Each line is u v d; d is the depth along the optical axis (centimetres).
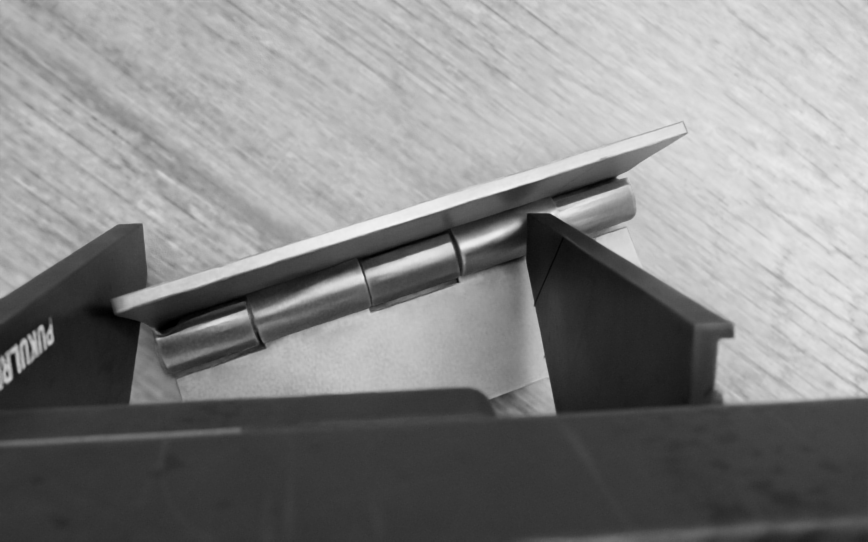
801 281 17.5
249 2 16.3
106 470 5.5
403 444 5.8
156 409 7.3
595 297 11.1
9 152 15.1
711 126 17.6
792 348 17.2
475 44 17.0
